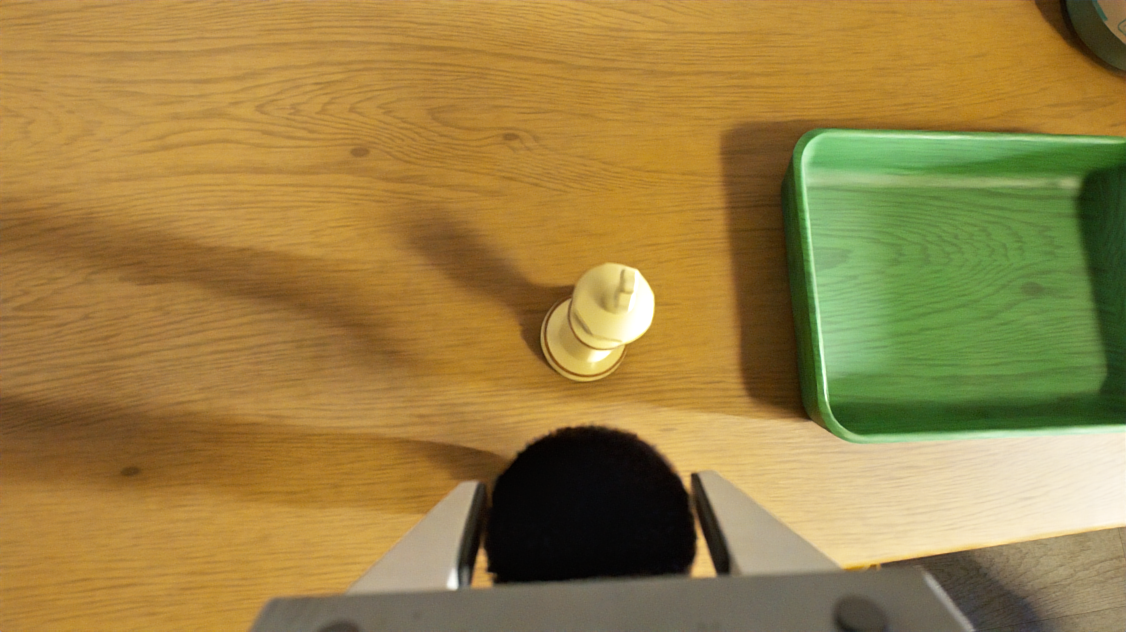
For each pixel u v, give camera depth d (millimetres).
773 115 290
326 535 234
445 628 76
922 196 288
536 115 276
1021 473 274
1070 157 284
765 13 300
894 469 267
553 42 283
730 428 261
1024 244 290
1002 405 273
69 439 229
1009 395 275
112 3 261
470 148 269
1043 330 283
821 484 262
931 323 277
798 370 269
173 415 235
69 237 242
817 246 277
